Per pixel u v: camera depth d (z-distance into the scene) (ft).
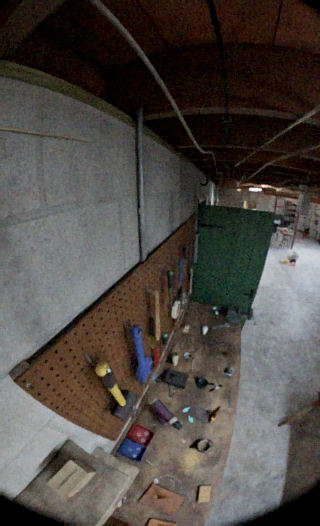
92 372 0.985
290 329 6.811
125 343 1.462
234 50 0.647
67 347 0.769
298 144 1.554
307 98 0.591
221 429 1.868
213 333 4.542
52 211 0.724
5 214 0.491
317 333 5.857
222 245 5.702
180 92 1.016
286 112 0.742
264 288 10.971
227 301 6.339
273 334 6.835
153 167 1.740
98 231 1.072
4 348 0.473
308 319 7.055
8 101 0.335
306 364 4.493
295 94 0.629
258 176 5.952
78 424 0.774
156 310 1.807
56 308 0.790
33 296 0.651
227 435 1.707
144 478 1.021
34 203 0.613
